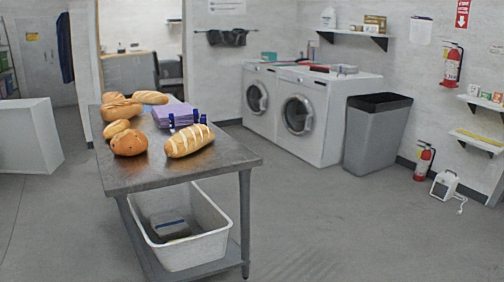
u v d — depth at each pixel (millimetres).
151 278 1169
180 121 1462
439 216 1962
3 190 2140
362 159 2498
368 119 2325
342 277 1483
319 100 2522
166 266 1264
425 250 1629
